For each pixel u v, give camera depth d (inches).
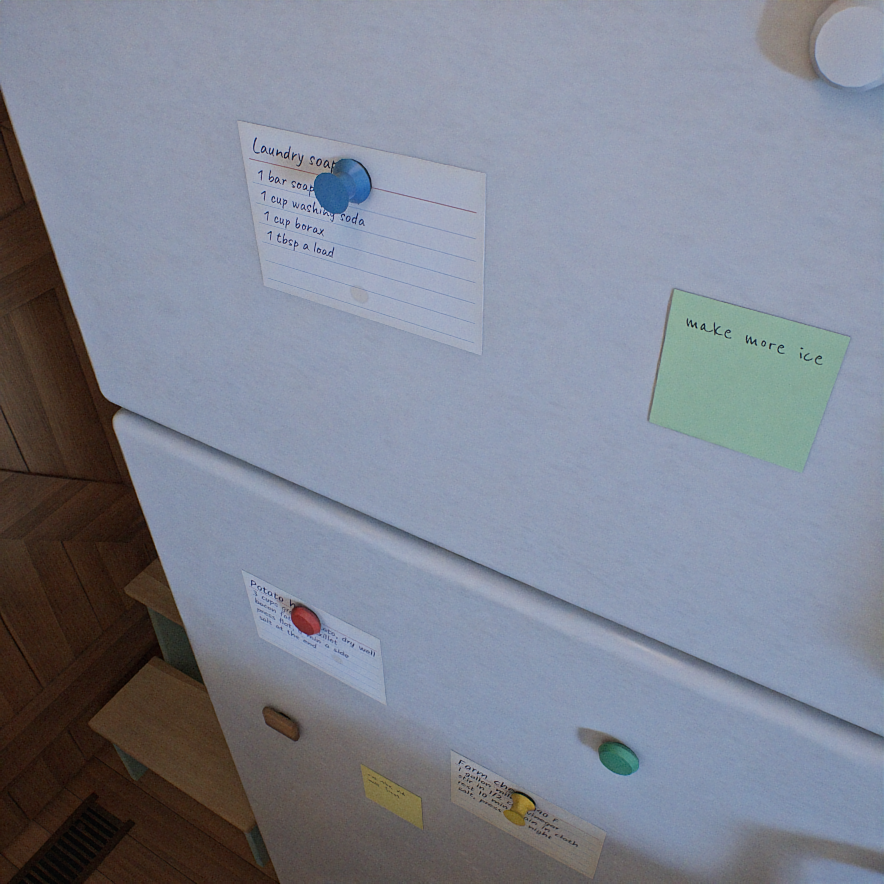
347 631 27.99
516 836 30.63
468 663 25.16
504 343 17.09
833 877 21.91
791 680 18.39
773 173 12.35
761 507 16.08
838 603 16.44
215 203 19.16
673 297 14.42
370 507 23.04
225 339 22.03
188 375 23.99
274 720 35.32
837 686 17.76
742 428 15.23
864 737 18.83
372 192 16.55
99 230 22.16
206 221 19.69
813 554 16.07
